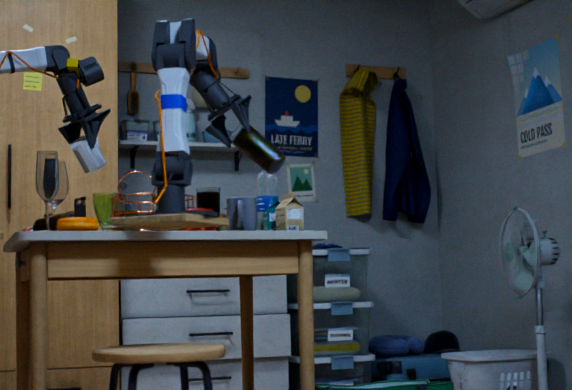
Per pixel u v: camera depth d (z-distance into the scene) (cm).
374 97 505.5
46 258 216.2
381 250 497.4
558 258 372.7
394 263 499.1
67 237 214.0
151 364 203.2
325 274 429.1
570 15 400.5
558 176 407.9
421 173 501.4
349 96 498.5
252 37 485.7
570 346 398.4
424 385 253.9
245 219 239.8
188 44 210.0
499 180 452.7
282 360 426.6
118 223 200.4
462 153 486.3
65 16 395.1
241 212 236.2
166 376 408.4
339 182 493.4
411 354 460.7
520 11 436.7
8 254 377.4
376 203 499.3
